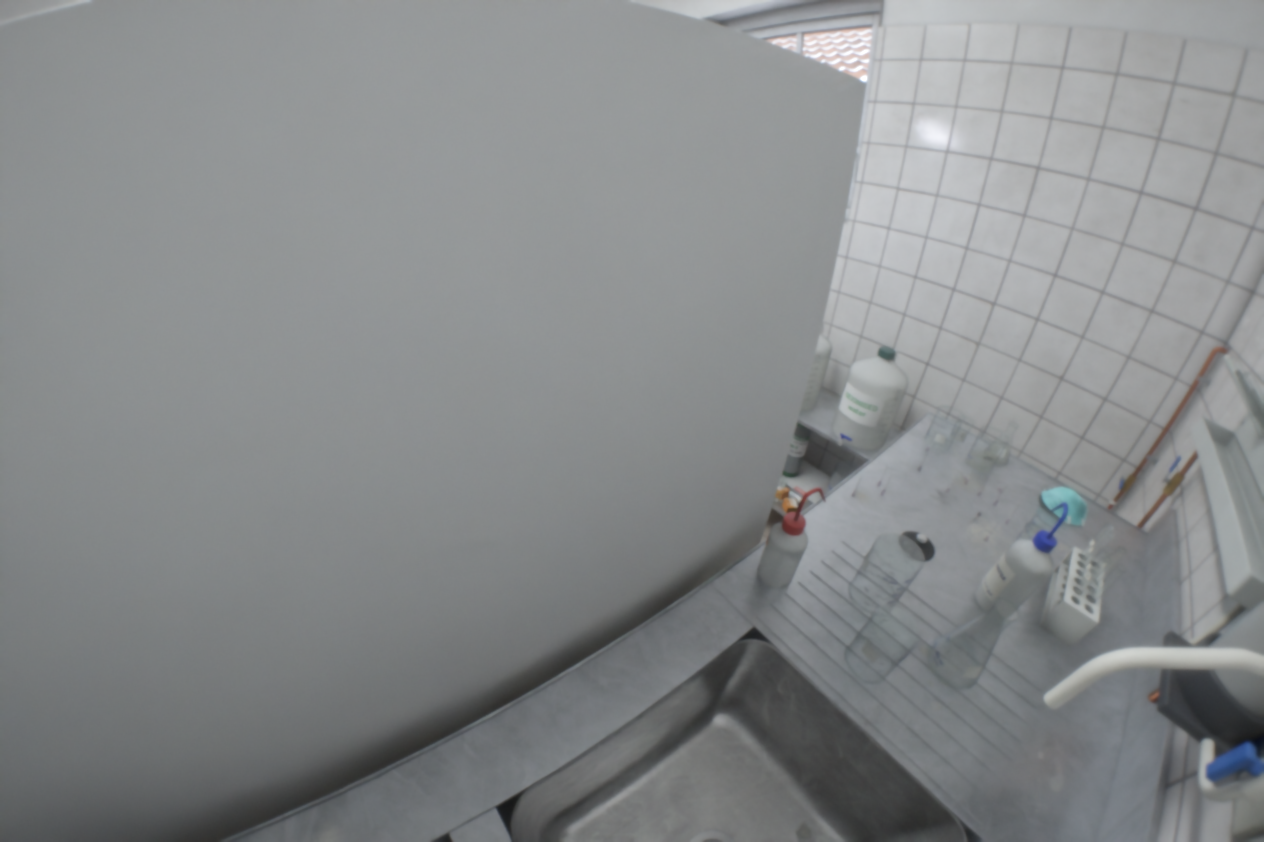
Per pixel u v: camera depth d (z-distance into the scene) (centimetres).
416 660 42.8
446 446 32.8
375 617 36.7
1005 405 122.8
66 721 20.7
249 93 15.3
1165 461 75.5
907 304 142.6
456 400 31.4
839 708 47.9
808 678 51.8
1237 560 26.3
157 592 23.1
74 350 15.1
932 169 116.4
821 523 75.3
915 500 79.4
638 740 53.5
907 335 146.6
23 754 18.5
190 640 26.1
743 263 41.8
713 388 49.1
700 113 30.4
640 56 25.5
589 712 49.1
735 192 36.6
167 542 22.5
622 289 35.1
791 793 56.9
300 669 34.1
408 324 26.6
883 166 129.8
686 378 45.5
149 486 20.5
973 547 68.1
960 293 124.6
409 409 29.5
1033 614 55.0
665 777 60.5
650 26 24.6
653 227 33.7
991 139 97.5
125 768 25.7
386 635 38.5
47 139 10.5
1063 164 83.9
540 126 24.8
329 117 18.1
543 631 54.2
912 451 93.2
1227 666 11.8
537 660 57.2
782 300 48.7
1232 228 53.8
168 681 26.0
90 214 13.3
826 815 52.8
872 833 46.6
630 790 58.8
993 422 128.1
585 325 34.8
